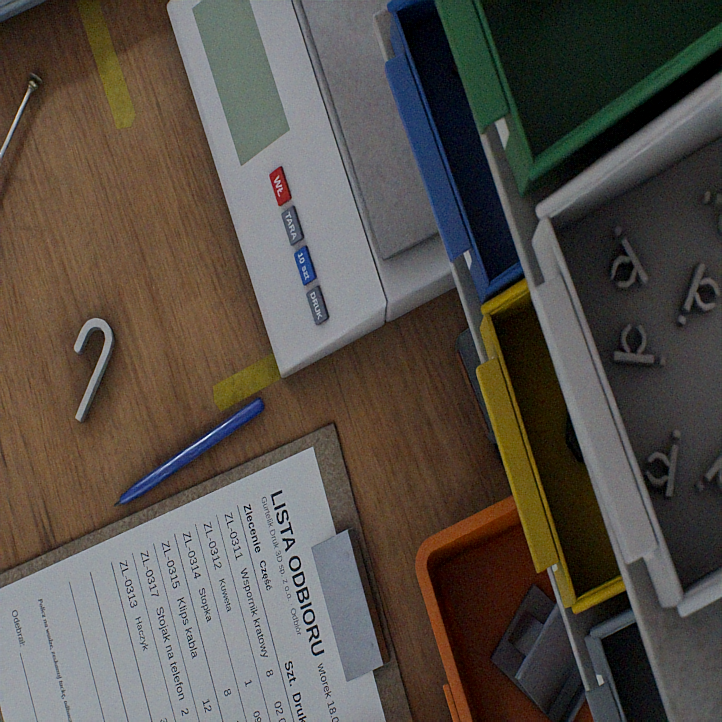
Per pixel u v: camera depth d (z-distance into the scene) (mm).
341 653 1636
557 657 1591
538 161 884
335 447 1652
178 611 1640
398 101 1215
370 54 1577
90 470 1653
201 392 1659
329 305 1601
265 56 1611
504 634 1633
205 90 1647
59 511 1650
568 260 937
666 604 907
